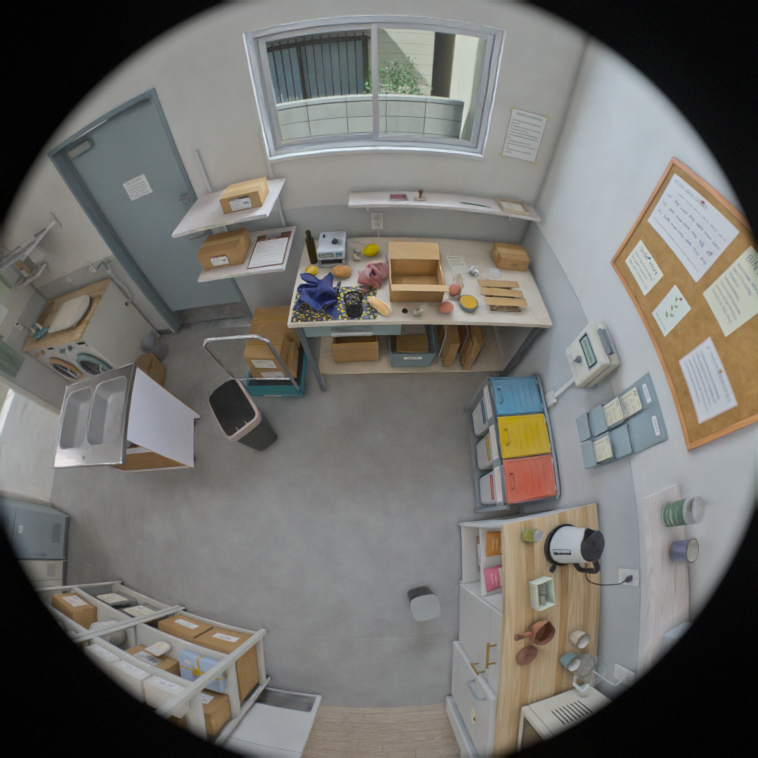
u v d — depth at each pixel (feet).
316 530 5.625
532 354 5.483
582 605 2.450
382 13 1.745
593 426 3.301
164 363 7.557
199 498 5.827
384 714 3.406
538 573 2.785
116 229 4.554
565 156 3.183
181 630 3.402
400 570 5.212
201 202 3.998
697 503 1.285
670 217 1.660
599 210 2.840
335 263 5.024
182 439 5.678
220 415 5.088
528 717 1.548
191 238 5.181
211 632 3.747
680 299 1.766
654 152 1.551
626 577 2.064
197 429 6.631
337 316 4.568
